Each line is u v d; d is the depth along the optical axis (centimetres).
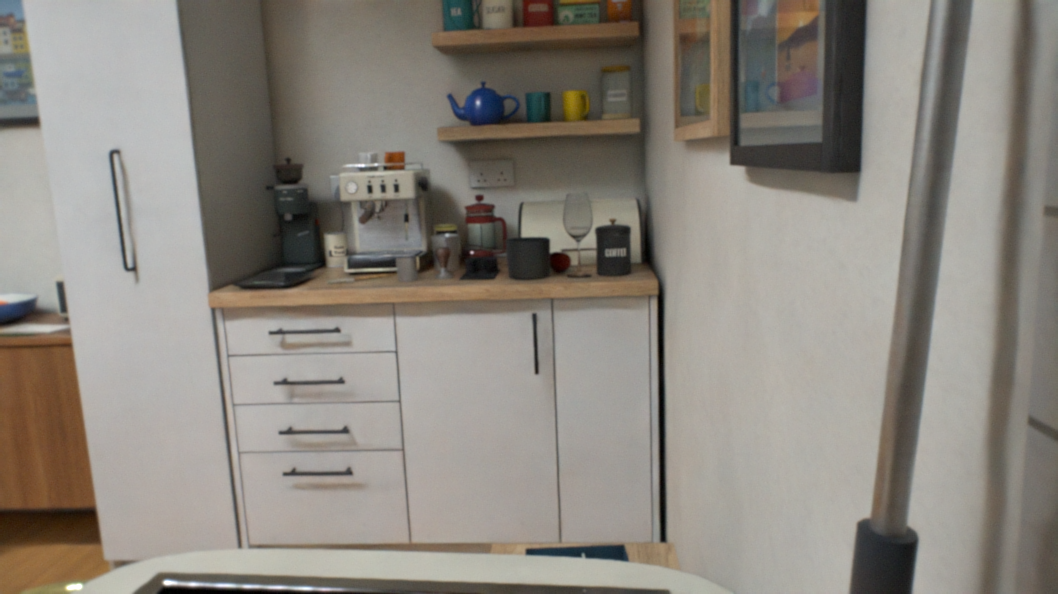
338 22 262.3
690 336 164.1
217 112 229.1
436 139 267.1
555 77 261.0
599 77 260.1
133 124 214.0
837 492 70.7
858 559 43.9
